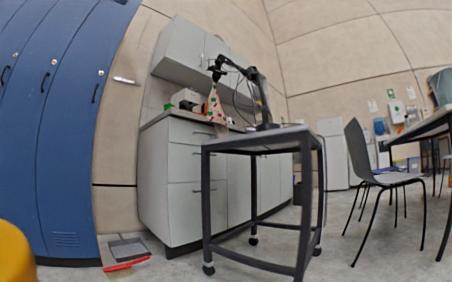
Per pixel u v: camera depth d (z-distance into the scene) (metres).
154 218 0.830
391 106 2.016
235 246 0.926
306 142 0.429
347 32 2.780
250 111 2.427
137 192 1.102
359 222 0.908
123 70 1.119
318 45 3.418
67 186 0.430
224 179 1.074
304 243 0.369
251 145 0.554
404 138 0.712
